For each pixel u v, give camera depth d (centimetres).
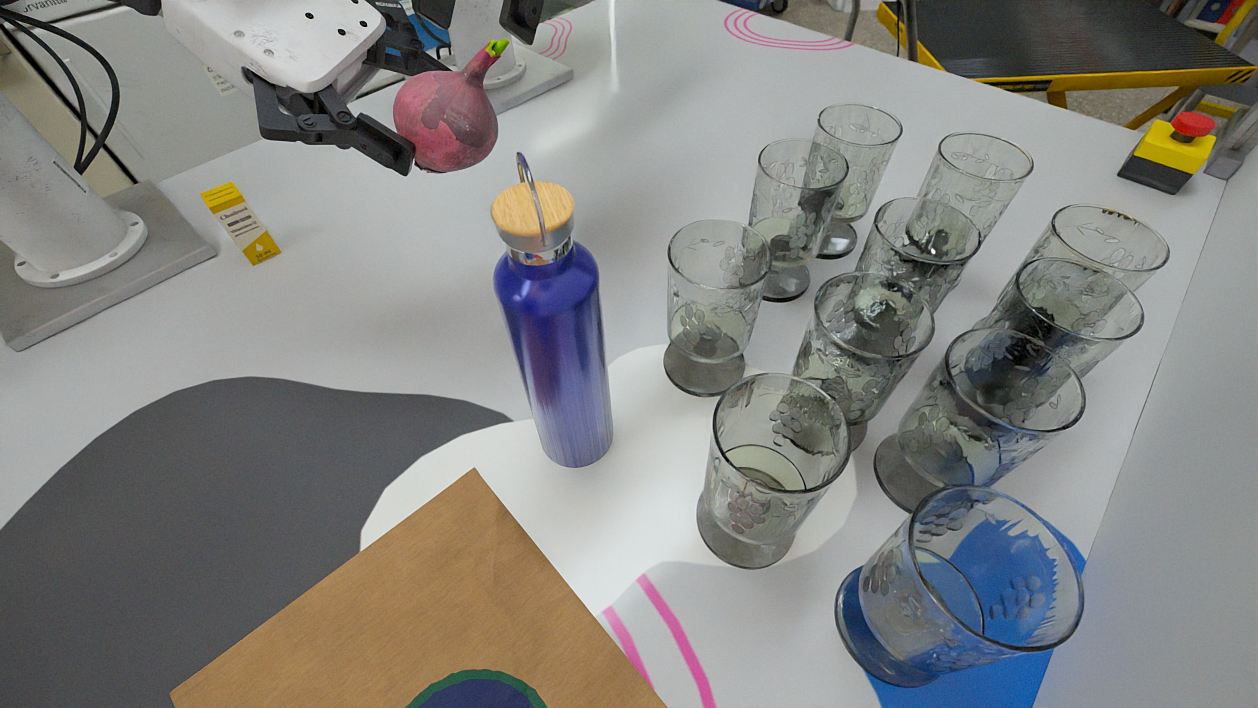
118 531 43.9
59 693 37.0
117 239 62.0
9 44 104.5
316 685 37.0
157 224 66.0
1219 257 57.1
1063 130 80.3
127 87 119.6
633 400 51.4
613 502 45.1
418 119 36.4
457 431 49.4
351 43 37.2
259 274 62.5
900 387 52.0
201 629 39.4
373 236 66.6
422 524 44.0
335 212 69.6
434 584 41.1
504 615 39.7
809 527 43.7
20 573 41.9
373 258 64.1
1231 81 124.2
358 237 66.5
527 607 40.0
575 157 77.0
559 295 31.1
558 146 78.8
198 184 73.6
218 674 37.5
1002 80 120.1
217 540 43.4
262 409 51.1
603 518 44.3
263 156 77.8
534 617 39.6
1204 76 122.8
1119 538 39.5
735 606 40.0
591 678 37.2
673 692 36.7
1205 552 30.3
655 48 98.7
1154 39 131.2
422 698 36.5
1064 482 45.9
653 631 39.1
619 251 64.5
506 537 43.2
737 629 39.1
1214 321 48.3
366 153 37.8
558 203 29.2
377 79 161.5
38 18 105.2
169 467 47.4
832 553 42.4
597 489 45.8
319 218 68.9
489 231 67.0
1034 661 37.7
